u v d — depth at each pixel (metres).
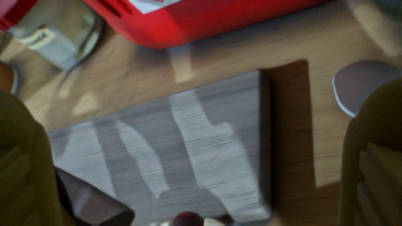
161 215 0.368
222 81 0.395
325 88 0.359
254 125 0.357
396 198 0.054
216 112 0.384
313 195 0.325
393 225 0.056
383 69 0.318
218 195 0.347
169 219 0.362
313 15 0.397
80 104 0.524
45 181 0.077
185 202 0.361
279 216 0.333
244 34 0.432
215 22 0.420
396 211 0.053
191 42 0.457
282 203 0.336
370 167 0.064
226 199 0.342
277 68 0.393
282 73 0.388
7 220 0.066
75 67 0.564
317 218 0.316
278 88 0.383
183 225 0.314
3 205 0.066
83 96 0.527
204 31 0.434
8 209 0.066
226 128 0.371
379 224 0.060
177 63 0.464
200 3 0.401
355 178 0.072
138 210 0.383
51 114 0.548
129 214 0.188
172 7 0.413
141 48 0.507
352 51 0.359
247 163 0.346
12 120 0.072
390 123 0.065
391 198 0.055
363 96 0.302
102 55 0.542
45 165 0.077
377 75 0.314
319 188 0.325
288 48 0.396
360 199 0.070
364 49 0.354
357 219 0.071
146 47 0.503
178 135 0.396
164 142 0.401
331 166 0.328
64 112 0.535
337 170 0.324
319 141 0.342
